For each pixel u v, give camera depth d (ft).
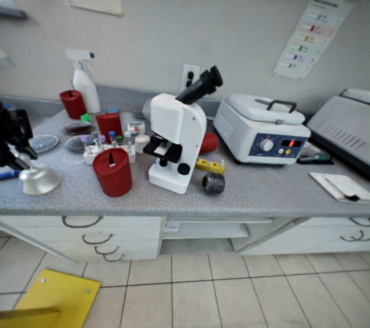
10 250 2.864
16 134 0.763
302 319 2.704
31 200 0.922
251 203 1.173
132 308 2.492
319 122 2.237
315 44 1.998
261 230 2.348
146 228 1.583
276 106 1.582
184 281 2.892
